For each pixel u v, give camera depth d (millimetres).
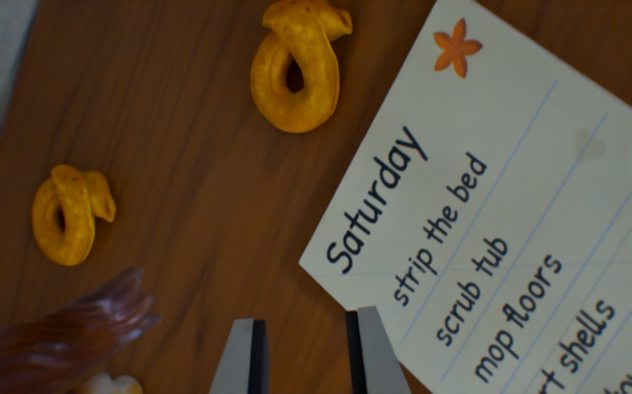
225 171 321
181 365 334
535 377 249
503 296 254
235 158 318
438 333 266
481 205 258
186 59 331
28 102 381
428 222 267
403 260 272
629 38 242
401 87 272
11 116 388
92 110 359
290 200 305
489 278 257
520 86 251
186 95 331
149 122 342
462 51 261
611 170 237
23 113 383
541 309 248
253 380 121
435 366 266
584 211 241
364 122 289
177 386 335
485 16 257
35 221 362
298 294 304
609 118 237
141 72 344
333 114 295
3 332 268
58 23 370
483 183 257
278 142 308
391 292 274
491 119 256
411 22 279
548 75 246
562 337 245
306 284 302
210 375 326
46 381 272
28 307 382
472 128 259
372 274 278
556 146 245
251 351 128
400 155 272
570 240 243
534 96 249
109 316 290
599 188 239
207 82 325
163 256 338
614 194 237
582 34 249
